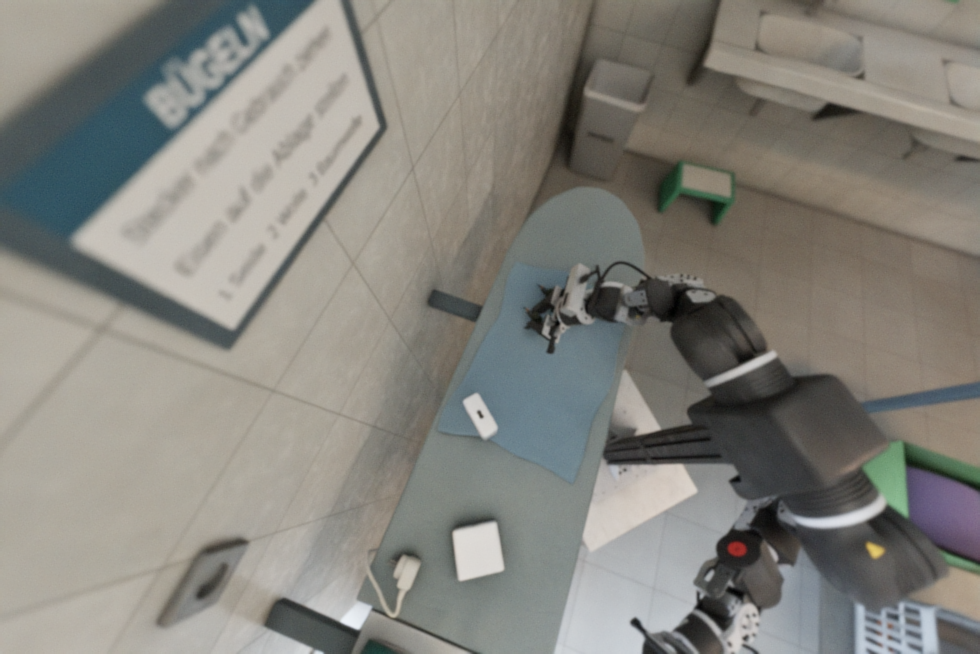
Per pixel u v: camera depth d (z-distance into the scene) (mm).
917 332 1894
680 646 477
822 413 403
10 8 157
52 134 178
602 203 940
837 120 1748
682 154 2170
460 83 617
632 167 2221
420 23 448
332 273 451
